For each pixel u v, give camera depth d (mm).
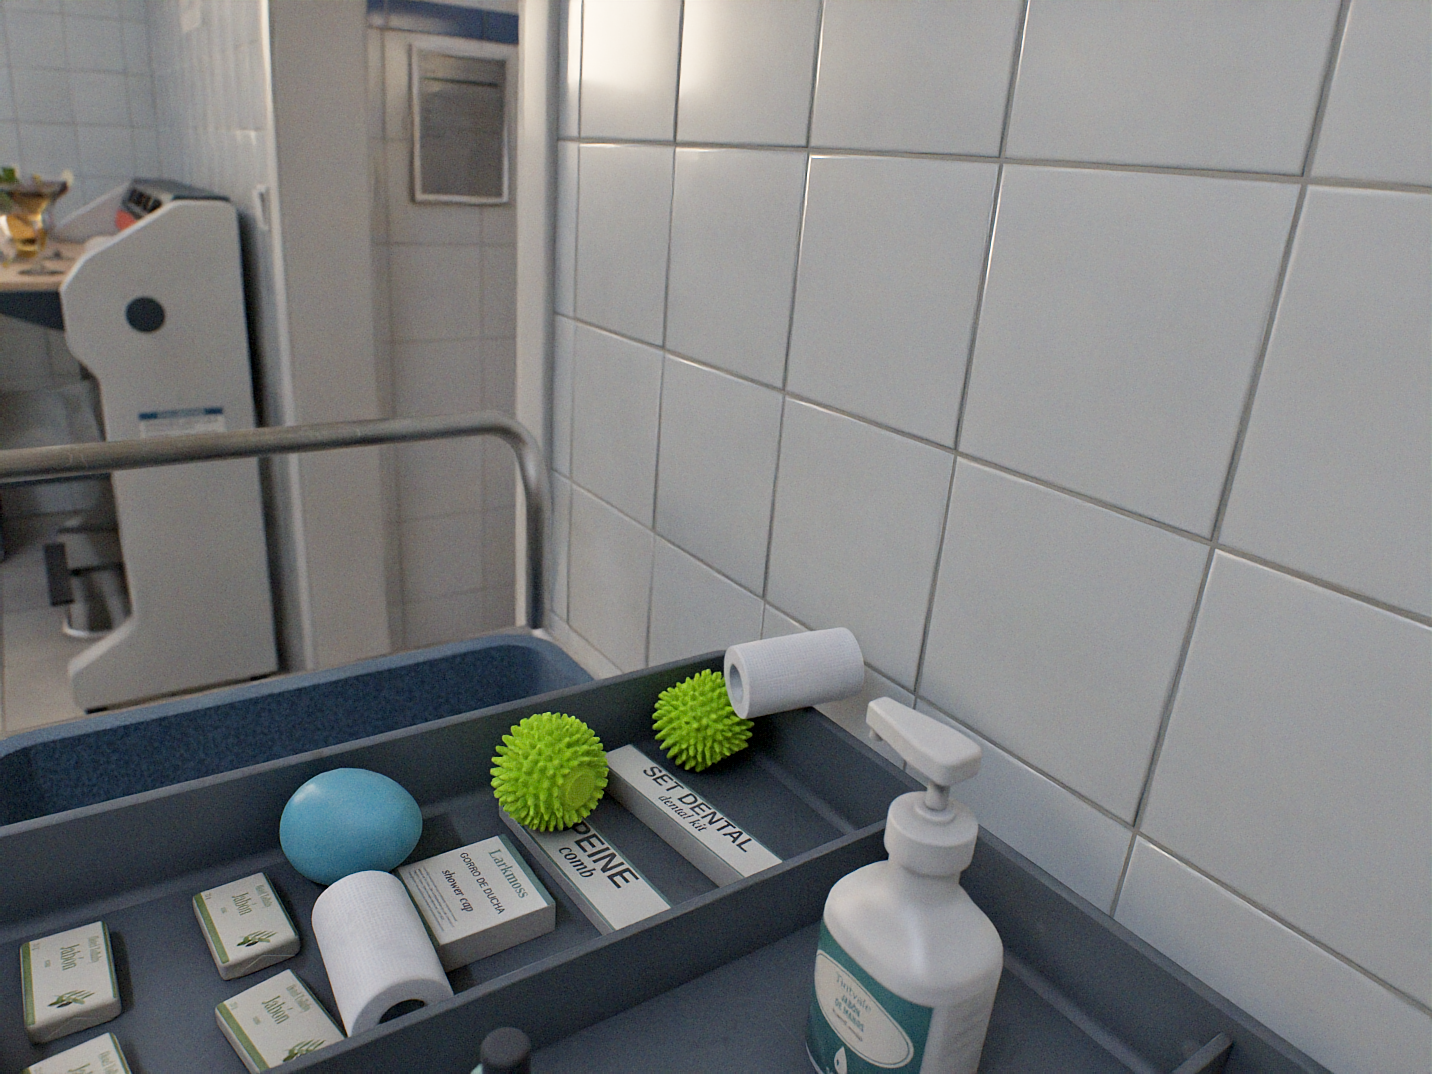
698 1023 441
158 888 489
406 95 1932
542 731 533
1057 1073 428
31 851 449
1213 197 405
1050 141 465
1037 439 497
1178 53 407
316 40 1671
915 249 545
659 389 787
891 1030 372
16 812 659
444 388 2181
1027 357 495
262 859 517
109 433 1939
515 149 2094
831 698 595
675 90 709
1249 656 422
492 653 850
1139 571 460
